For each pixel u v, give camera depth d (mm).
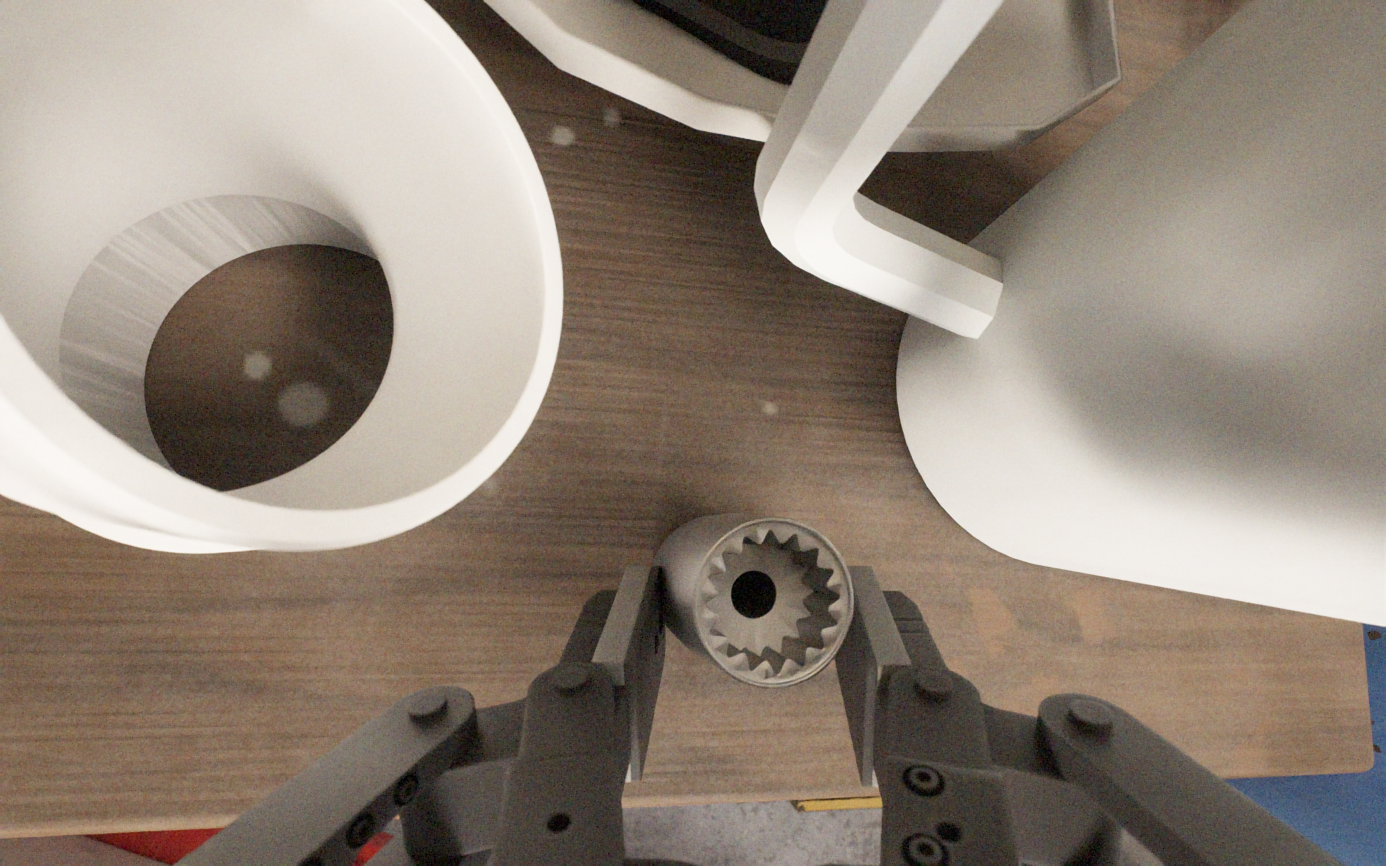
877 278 122
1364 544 80
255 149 103
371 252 148
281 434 145
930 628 169
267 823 76
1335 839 396
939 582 171
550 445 156
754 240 172
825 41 76
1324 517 82
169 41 78
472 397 91
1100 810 85
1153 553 117
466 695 97
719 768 155
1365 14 68
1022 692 172
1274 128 76
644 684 116
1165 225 90
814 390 170
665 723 154
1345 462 75
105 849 649
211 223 132
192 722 136
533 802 72
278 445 145
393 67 81
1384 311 66
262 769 137
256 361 146
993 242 141
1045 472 125
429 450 86
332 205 112
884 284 124
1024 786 88
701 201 170
